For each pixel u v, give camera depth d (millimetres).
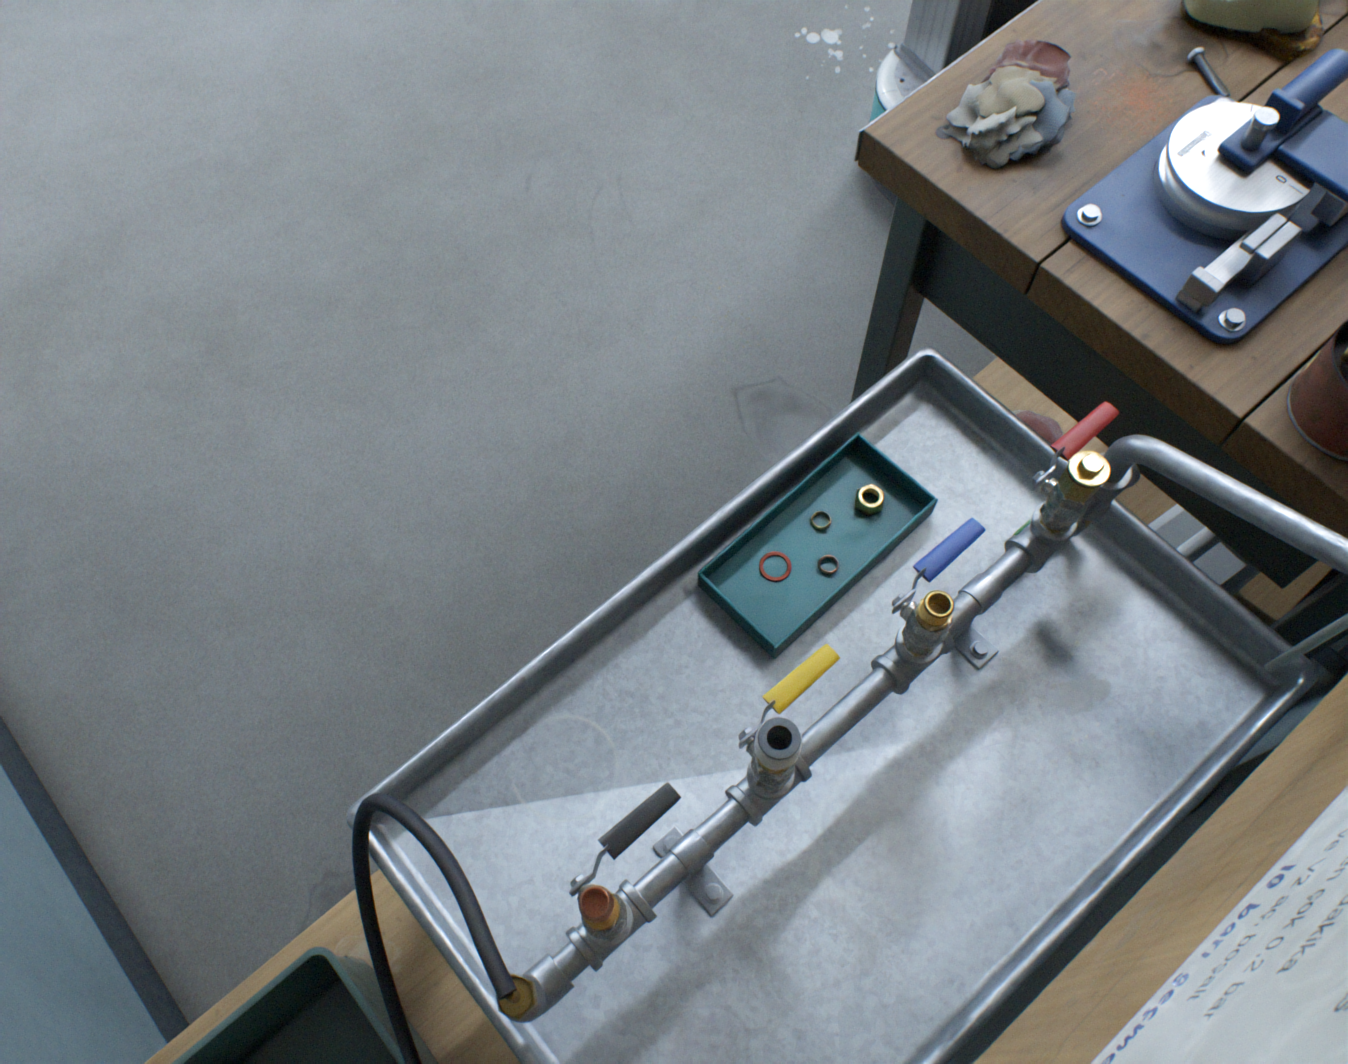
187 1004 1568
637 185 2154
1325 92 896
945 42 1816
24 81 2356
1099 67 1021
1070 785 884
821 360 1965
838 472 1007
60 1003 1268
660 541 1833
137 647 1800
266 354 2030
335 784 1690
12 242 2172
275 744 1721
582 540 1841
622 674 941
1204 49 1024
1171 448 805
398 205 2162
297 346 2034
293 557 1854
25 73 2366
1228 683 912
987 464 1007
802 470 1001
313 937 1156
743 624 941
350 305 2067
